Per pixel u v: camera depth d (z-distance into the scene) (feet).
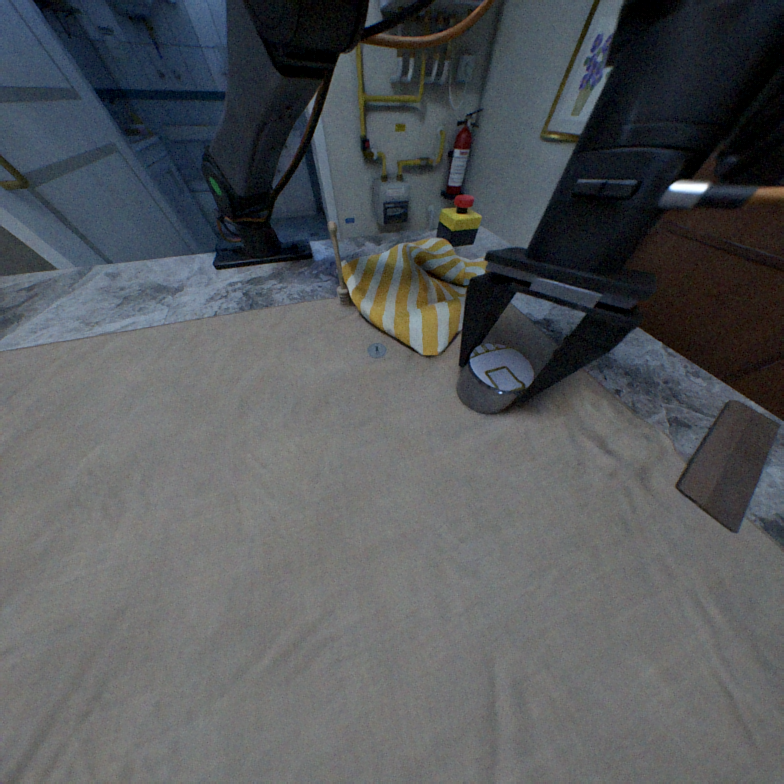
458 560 0.491
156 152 5.252
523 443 0.658
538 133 3.256
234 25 0.531
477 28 3.383
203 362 0.839
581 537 0.520
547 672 0.397
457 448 0.636
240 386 0.773
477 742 0.353
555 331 0.985
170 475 0.591
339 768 0.338
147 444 0.642
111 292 1.124
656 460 0.621
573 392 0.778
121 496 0.559
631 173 0.335
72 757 0.340
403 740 0.353
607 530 0.530
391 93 3.617
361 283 1.203
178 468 0.602
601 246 0.397
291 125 0.752
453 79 3.721
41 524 0.521
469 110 4.096
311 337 0.934
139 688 0.380
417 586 0.464
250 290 1.154
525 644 0.417
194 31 6.283
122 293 1.120
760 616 0.444
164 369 0.816
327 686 0.384
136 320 0.991
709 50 0.259
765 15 0.237
